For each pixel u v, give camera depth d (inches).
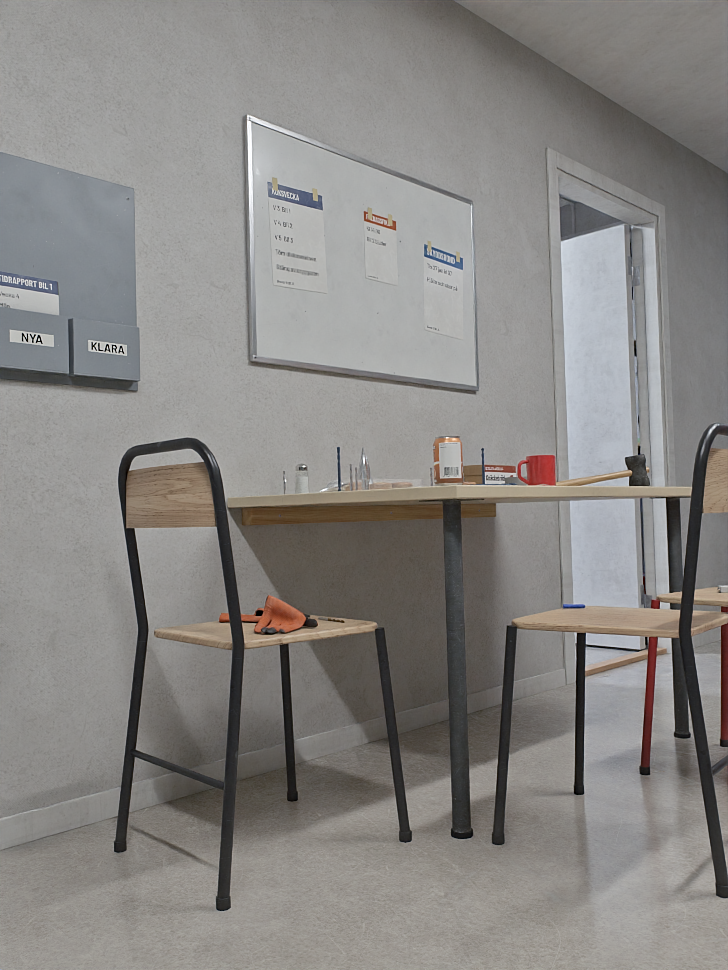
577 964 53.01
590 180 149.55
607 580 171.37
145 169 87.76
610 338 171.12
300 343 100.86
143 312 86.88
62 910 62.36
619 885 63.94
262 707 95.26
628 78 149.36
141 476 71.21
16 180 77.99
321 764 97.22
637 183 162.75
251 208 96.39
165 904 62.87
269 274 98.02
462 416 122.42
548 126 141.68
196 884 66.17
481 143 128.44
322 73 105.94
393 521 111.42
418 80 118.80
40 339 77.66
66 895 64.86
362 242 108.92
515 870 67.12
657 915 59.08
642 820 77.07
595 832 74.53
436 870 67.53
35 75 79.94
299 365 100.39
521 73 136.76
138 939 57.72
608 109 156.11
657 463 166.30
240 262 95.78
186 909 61.97
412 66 118.02
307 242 102.25
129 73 86.94
